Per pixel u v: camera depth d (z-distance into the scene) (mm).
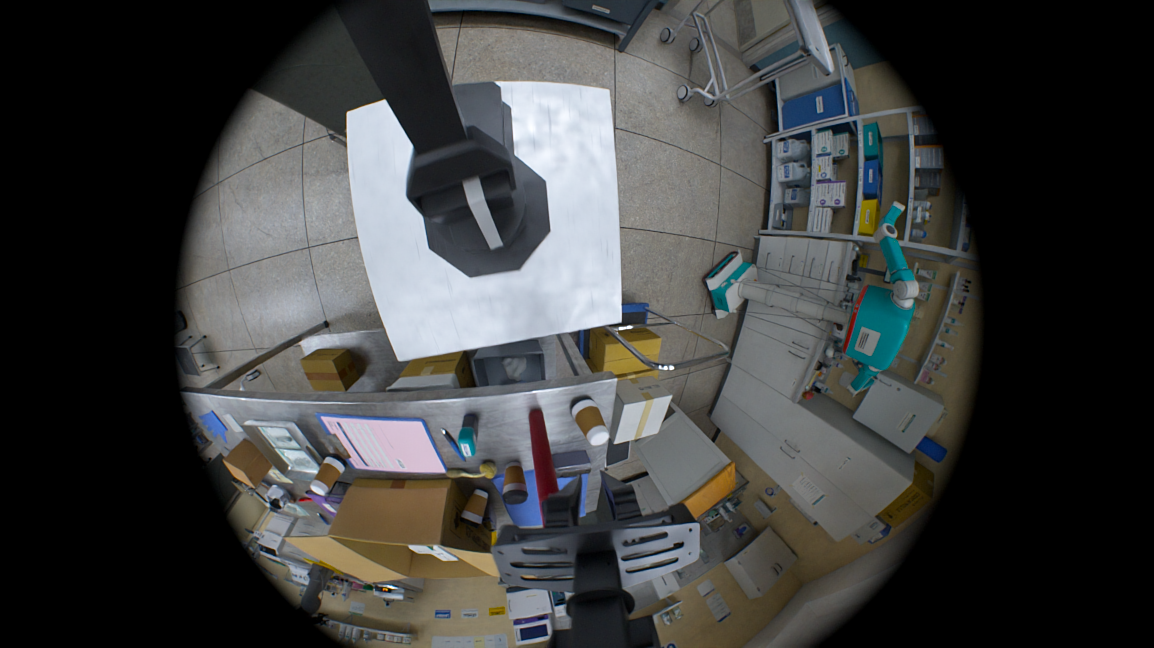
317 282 788
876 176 553
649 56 838
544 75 785
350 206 741
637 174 1152
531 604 1088
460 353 950
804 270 1185
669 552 93
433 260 289
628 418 962
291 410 258
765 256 1512
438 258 291
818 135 829
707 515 1951
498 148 140
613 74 861
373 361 861
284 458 267
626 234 1277
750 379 1782
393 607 779
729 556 1509
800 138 1080
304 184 574
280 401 241
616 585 68
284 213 568
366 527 259
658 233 1336
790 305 1043
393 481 400
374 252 252
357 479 366
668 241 1378
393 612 731
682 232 1385
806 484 1049
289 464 277
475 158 129
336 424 308
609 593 62
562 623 1038
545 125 262
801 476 1114
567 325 397
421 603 941
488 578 1411
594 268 373
